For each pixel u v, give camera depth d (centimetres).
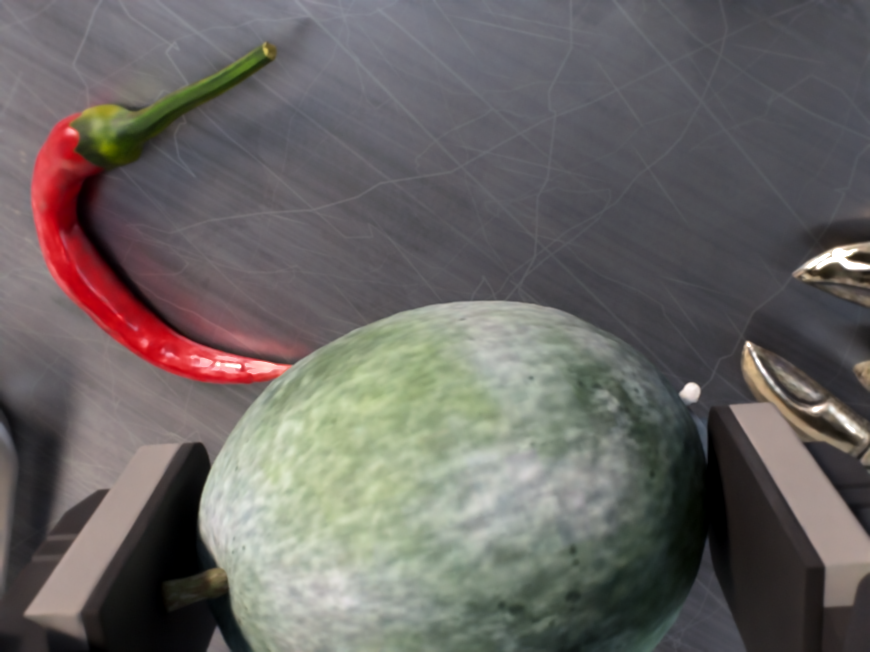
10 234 29.7
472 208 23.6
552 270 23.8
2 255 30.3
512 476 9.7
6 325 32.2
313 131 23.9
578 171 22.1
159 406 31.9
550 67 21.0
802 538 8.9
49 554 10.6
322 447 9.9
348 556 9.5
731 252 22.0
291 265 26.6
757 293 22.3
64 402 33.5
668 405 11.3
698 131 20.7
